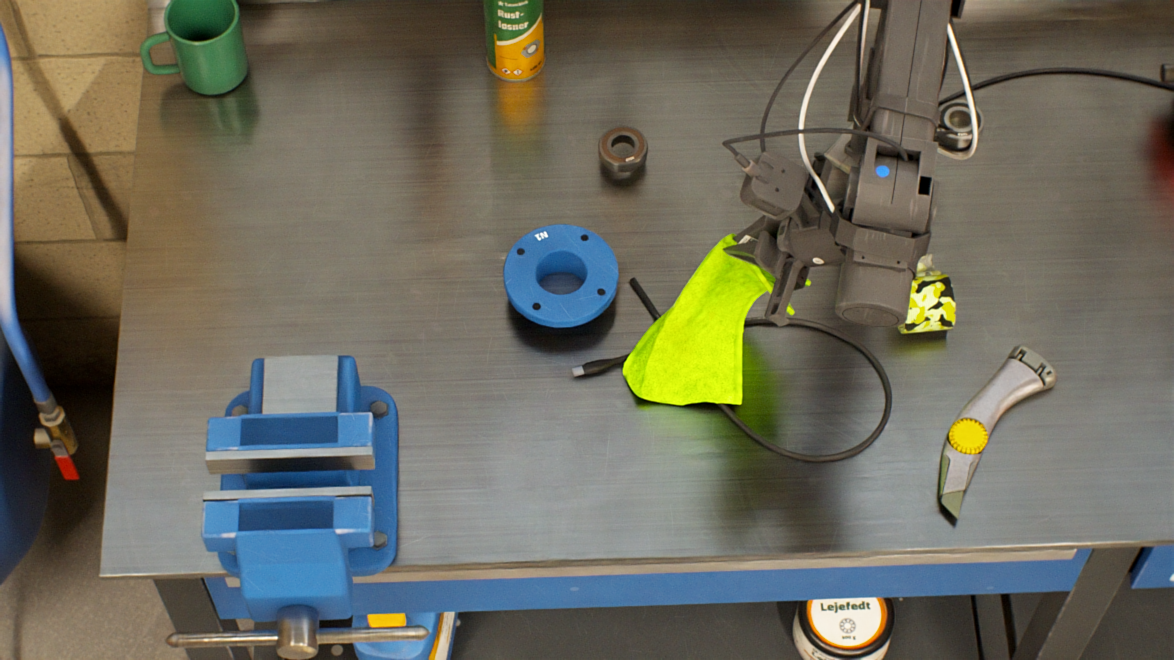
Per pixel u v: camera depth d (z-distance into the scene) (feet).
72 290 9.480
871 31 7.592
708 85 7.476
